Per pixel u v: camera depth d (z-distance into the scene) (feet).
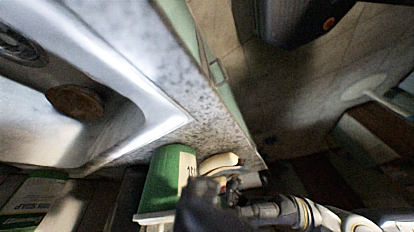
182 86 0.459
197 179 0.401
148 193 0.652
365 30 2.794
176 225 0.271
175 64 0.387
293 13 1.768
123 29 0.300
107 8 0.267
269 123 5.829
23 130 0.880
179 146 0.844
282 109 4.998
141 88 0.436
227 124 0.715
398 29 2.854
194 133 0.761
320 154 10.973
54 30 0.281
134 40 0.322
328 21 1.898
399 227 0.611
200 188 0.402
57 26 0.276
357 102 5.159
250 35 2.626
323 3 1.710
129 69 0.370
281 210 0.709
